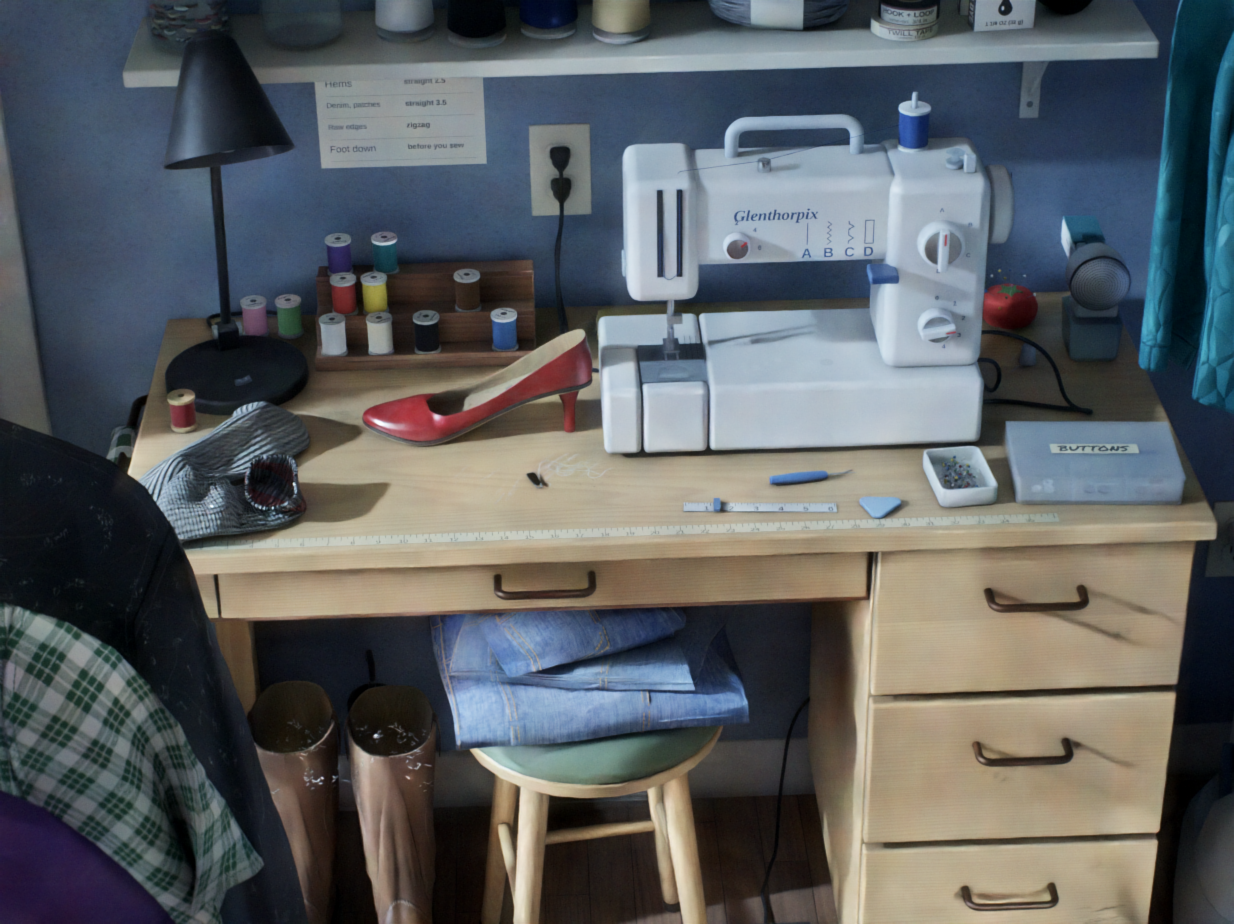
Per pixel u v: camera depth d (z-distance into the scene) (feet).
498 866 9.751
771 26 8.595
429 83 9.043
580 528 8.087
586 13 8.823
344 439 8.616
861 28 8.653
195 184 9.215
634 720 8.560
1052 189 9.364
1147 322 8.001
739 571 8.208
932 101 9.160
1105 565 8.174
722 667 8.687
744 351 8.550
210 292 9.447
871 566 8.250
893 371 8.409
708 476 8.362
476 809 10.696
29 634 3.691
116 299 9.447
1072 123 9.228
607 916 10.083
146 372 9.614
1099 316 8.959
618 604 8.259
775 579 8.230
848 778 9.099
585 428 8.657
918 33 8.534
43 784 3.820
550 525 8.106
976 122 9.210
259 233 9.328
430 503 8.237
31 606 4.157
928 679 8.385
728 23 8.715
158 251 9.350
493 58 8.457
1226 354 7.895
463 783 10.649
